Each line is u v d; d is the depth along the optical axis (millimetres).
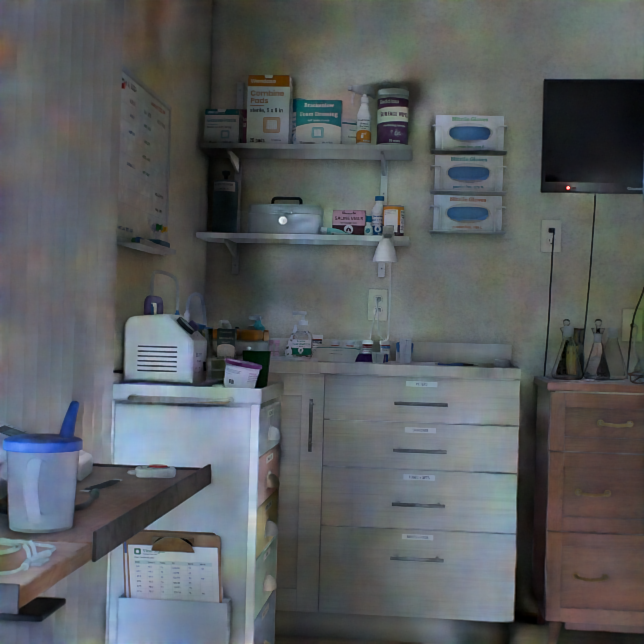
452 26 4036
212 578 2673
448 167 3954
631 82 3865
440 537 3565
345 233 3858
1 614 1026
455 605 3558
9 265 2053
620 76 3976
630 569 3500
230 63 4112
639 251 3964
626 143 3864
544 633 3787
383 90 3867
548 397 3572
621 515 3504
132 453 2766
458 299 4023
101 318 2627
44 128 2227
